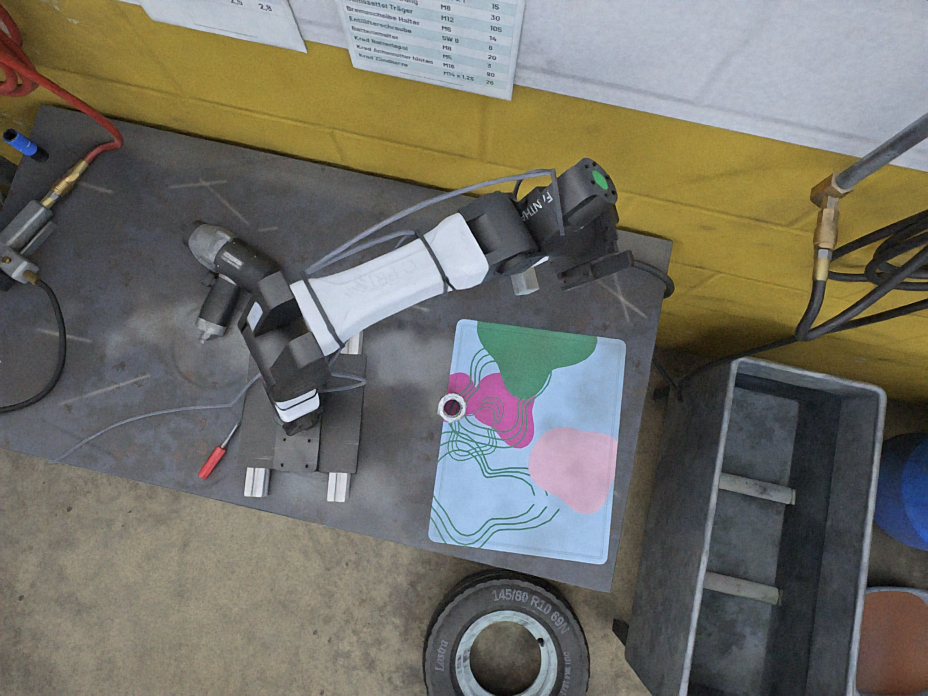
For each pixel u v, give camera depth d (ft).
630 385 3.294
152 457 3.215
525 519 3.170
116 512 5.954
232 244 3.188
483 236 1.894
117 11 2.497
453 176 3.332
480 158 3.050
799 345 5.040
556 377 3.295
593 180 1.904
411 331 3.336
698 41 1.924
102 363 3.296
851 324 3.228
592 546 3.150
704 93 2.166
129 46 2.751
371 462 3.218
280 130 3.256
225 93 2.985
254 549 5.904
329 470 3.093
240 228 3.428
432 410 3.265
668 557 4.702
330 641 5.770
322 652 5.753
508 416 3.258
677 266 3.899
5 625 5.775
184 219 3.435
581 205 1.919
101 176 3.475
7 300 3.351
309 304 1.728
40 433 3.232
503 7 1.953
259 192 3.465
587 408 3.268
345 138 3.174
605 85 2.249
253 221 3.436
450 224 1.858
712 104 2.216
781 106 2.140
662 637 4.470
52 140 3.510
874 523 5.981
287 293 1.715
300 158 3.567
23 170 3.478
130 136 3.517
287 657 5.744
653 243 3.429
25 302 3.350
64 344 3.216
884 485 5.712
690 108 2.269
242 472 3.205
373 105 2.776
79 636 5.763
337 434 3.123
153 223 3.430
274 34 2.383
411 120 2.832
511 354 3.314
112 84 3.169
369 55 2.377
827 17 1.719
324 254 3.406
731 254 3.515
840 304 3.903
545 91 2.371
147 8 2.404
